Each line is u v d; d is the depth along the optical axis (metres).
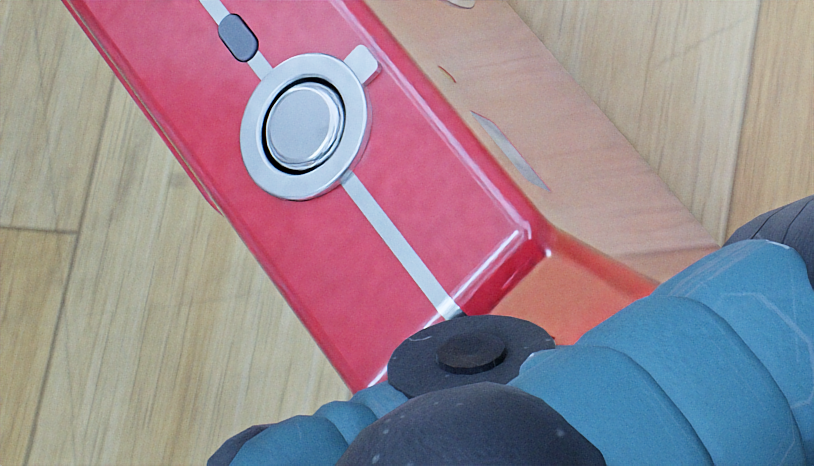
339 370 0.187
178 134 0.201
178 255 0.265
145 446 0.259
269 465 0.156
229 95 0.199
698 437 0.126
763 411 0.128
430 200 0.187
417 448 0.122
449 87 0.196
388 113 0.191
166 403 0.260
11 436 0.268
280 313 0.256
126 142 0.273
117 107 0.275
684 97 0.241
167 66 0.203
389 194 0.189
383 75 0.193
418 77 0.192
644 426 0.125
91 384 0.265
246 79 0.199
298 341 0.254
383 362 0.185
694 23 0.243
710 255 0.138
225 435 0.255
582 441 0.124
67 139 0.277
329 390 0.251
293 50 0.198
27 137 0.280
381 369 0.184
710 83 0.240
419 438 0.122
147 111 0.205
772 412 0.128
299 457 0.156
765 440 0.128
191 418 0.258
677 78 0.242
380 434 0.124
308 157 0.192
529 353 0.164
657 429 0.125
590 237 0.191
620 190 0.216
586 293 0.189
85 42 0.281
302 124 0.194
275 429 0.160
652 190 0.229
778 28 0.239
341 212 0.191
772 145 0.235
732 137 0.237
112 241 0.270
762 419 0.128
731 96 0.239
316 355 0.253
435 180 0.187
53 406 0.267
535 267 0.183
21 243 0.276
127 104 0.275
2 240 0.277
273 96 0.196
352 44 0.195
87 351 0.267
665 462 0.125
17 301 0.274
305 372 0.253
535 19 0.252
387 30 0.196
